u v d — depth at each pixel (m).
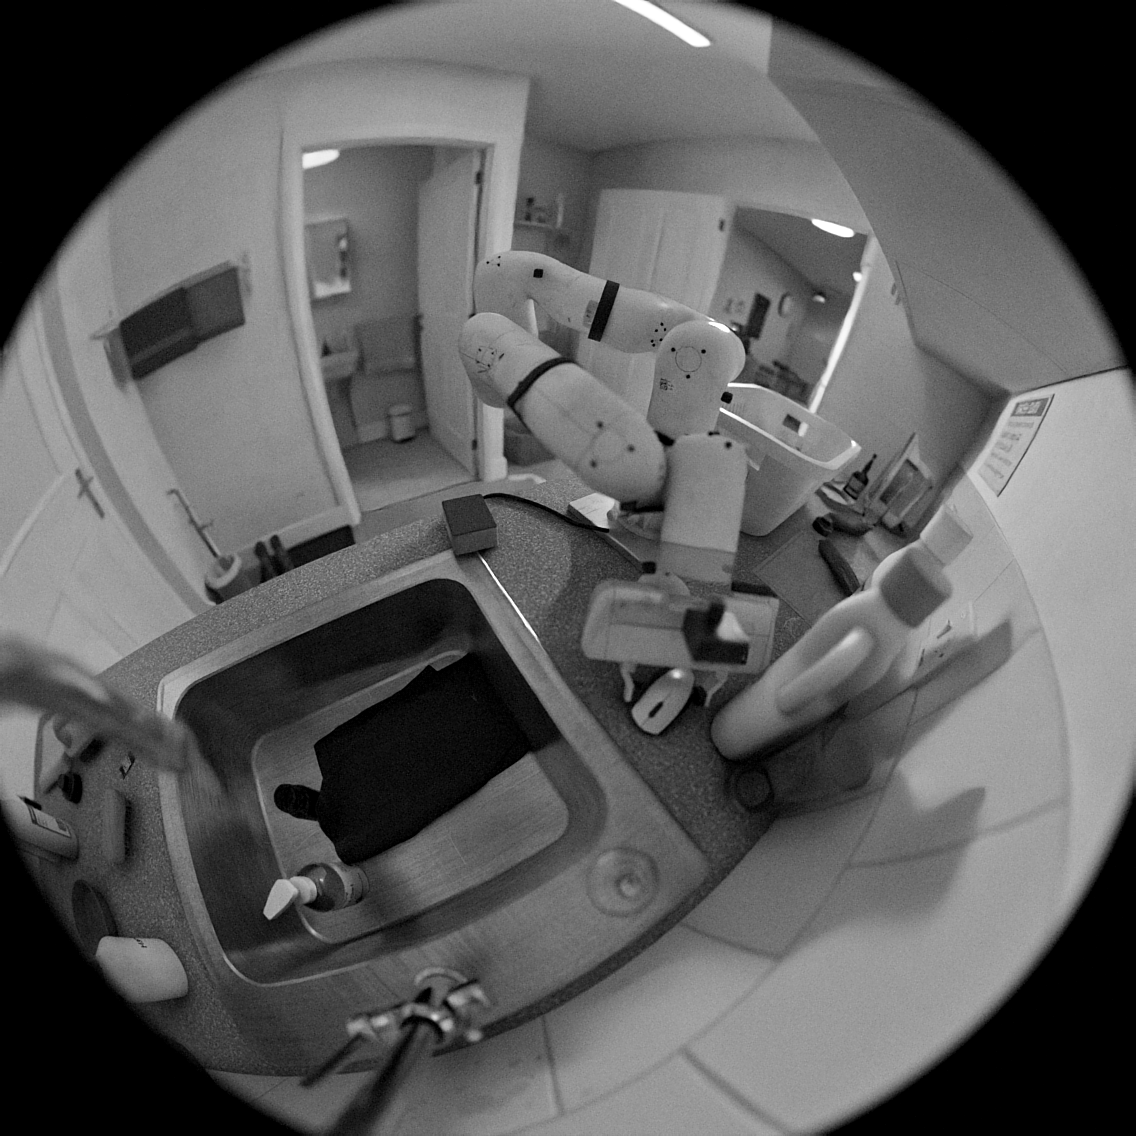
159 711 0.228
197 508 1.073
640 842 0.256
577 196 1.531
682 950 0.158
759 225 1.930
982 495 0.303
